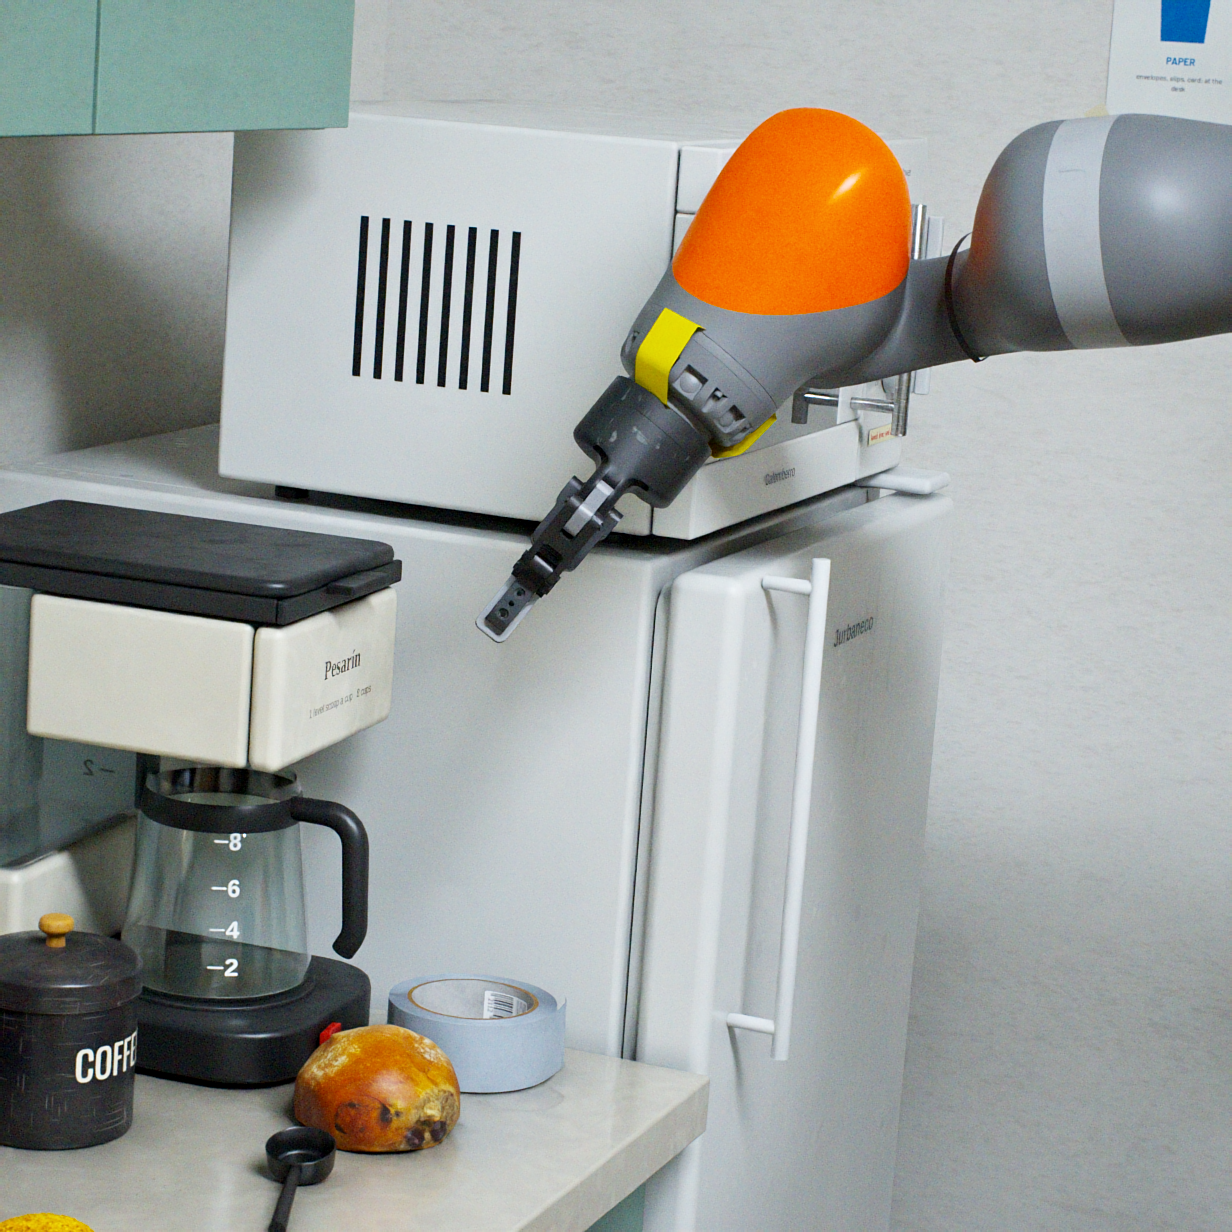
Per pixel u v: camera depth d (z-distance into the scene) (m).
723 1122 2.229
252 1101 2.042
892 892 2.542
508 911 2.211
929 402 2.748
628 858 2.174
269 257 2.230
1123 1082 2.771
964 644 2.768
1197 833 2.714
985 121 2.694
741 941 2.212
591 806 2.176
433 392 2.198
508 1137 2.012
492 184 2.159
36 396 2.438
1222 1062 2.735
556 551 1.980
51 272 2.434
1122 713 2.724
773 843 2.247
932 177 2.719
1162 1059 2.754
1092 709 2.733
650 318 1.982
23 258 2.396
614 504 1.963
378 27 2.875
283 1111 2.029
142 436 2.591
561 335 2.156
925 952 2.822
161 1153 1.943
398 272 2.195
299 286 2.225
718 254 1.966
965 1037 2.819
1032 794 2.764
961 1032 2.820
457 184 2.169
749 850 2.201
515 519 2.267
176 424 2.639
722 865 2.156
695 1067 2.177
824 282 1.959
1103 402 2.691
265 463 2.255
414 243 2.187
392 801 2.233
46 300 2.432
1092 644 2.725
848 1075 2.498
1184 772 2.711
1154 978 2.747
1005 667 2.757
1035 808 2.765
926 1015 2.830
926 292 2.042
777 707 2.215
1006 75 2.682
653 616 2.153
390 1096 1.959
